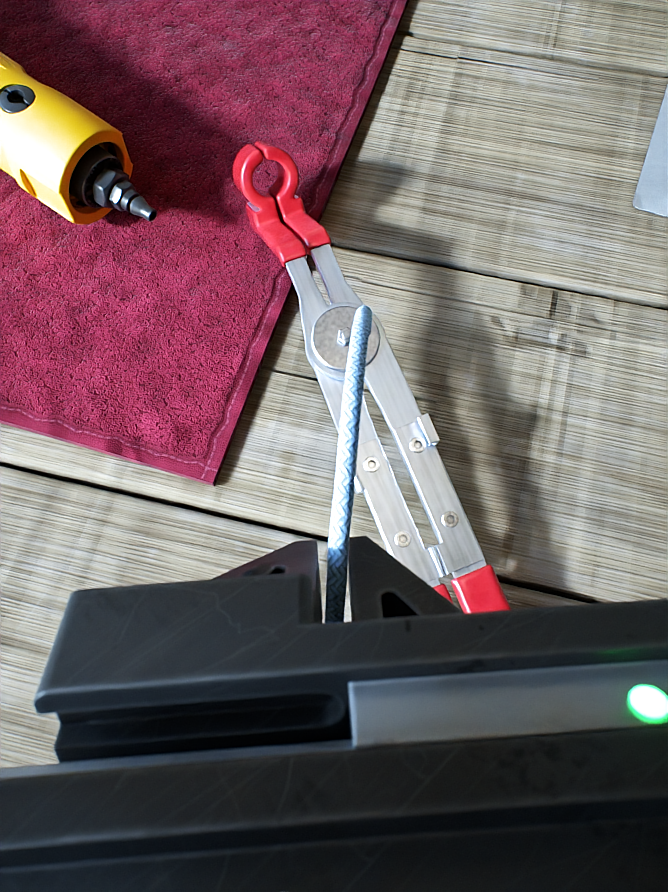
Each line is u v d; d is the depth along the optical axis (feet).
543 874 0.219
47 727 0.781
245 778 0.235
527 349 0.942
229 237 0.991
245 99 1.079
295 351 0.944
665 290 0.972
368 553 0.447
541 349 0.941
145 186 1.023
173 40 1.123
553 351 0.940
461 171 1.047
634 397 0.915
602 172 1.044
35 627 0.819
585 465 0.883
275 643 0.280
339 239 1.010
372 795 0.228
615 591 0.828
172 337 0.935
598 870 0.219
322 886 0.219
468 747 0.240
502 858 0.223
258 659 0.275
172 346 0.930
